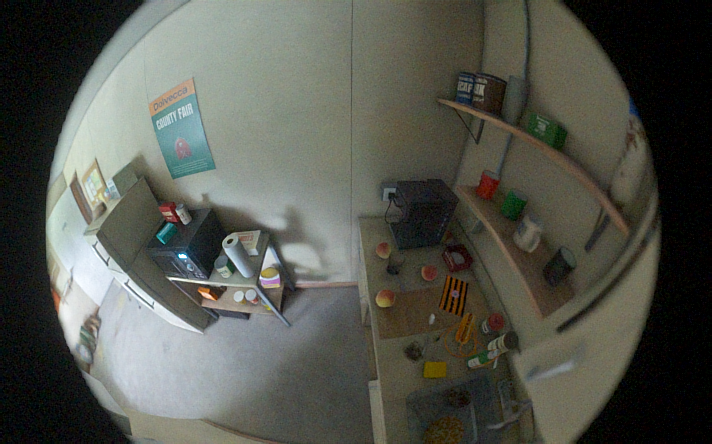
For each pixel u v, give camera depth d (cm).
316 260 152.7
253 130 77.9
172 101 53.2
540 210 46.7
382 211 121.3
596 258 21.2
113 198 55.3
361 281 139.2
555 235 39.8
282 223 122.2
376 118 80.3
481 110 52.0
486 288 77.2
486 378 49.3
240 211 111.8
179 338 120.3
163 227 87.6
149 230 83.4
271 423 84.6
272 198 107.6
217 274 98.5
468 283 84.7
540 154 42.5
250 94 65.0
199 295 136.5
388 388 52.8
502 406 36.3
